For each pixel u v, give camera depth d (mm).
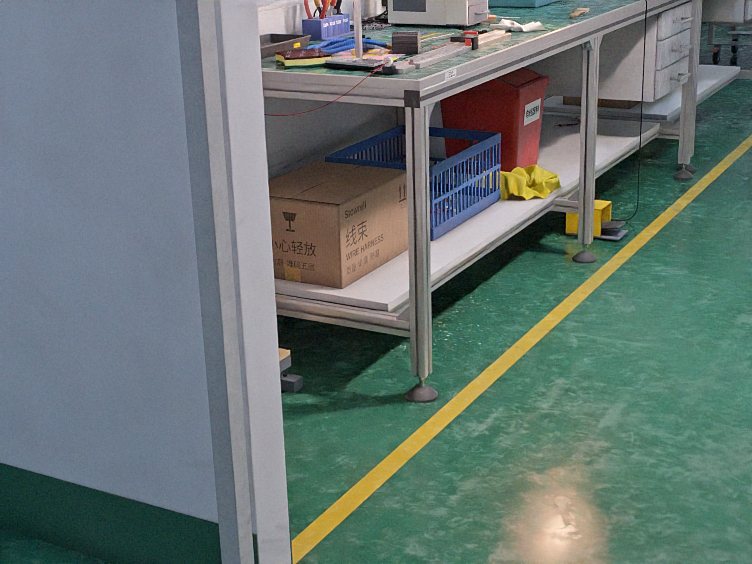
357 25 2934
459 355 3188
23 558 2304
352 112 3965
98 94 1949
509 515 2400
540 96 4112
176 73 1859
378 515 2416
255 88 1890
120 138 1954
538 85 4062
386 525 2378
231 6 1807
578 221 3866
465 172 3826
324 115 3813
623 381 2997
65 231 2080
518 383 3005
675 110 5096
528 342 3258
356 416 2854
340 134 3916
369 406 2905
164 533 2184
